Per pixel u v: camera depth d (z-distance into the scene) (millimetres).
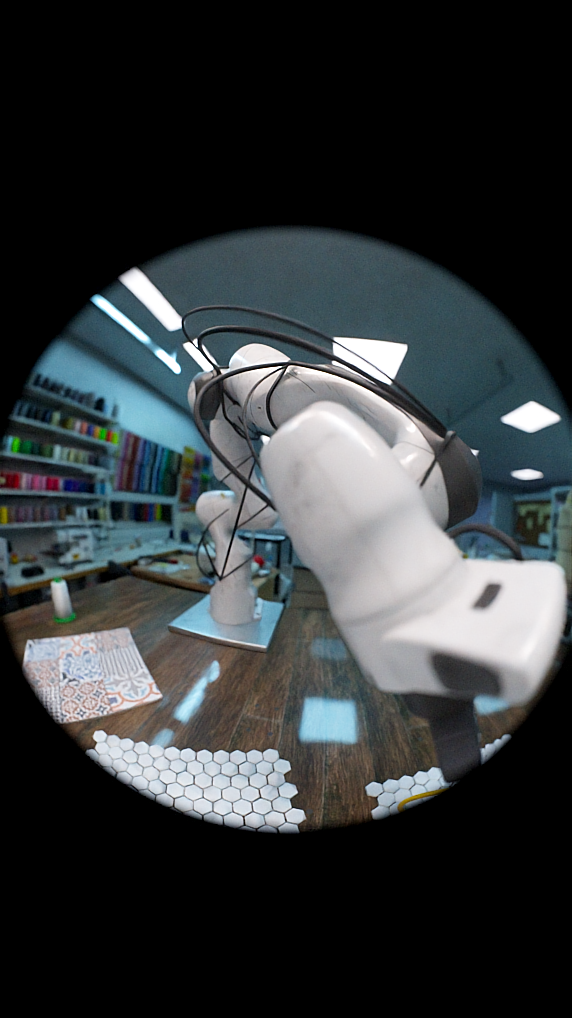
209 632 535
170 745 205
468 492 145
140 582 851
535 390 1077
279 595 2098
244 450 516
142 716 241
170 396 2379
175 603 714
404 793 133
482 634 55
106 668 315
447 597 82
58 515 1147
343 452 102
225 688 361
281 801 143
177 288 818
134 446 1964
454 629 66
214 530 596
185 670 391
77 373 1097
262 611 707
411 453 166
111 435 1512
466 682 55
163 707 276
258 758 212
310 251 613
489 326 751
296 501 113
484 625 58
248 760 206
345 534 99
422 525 97
